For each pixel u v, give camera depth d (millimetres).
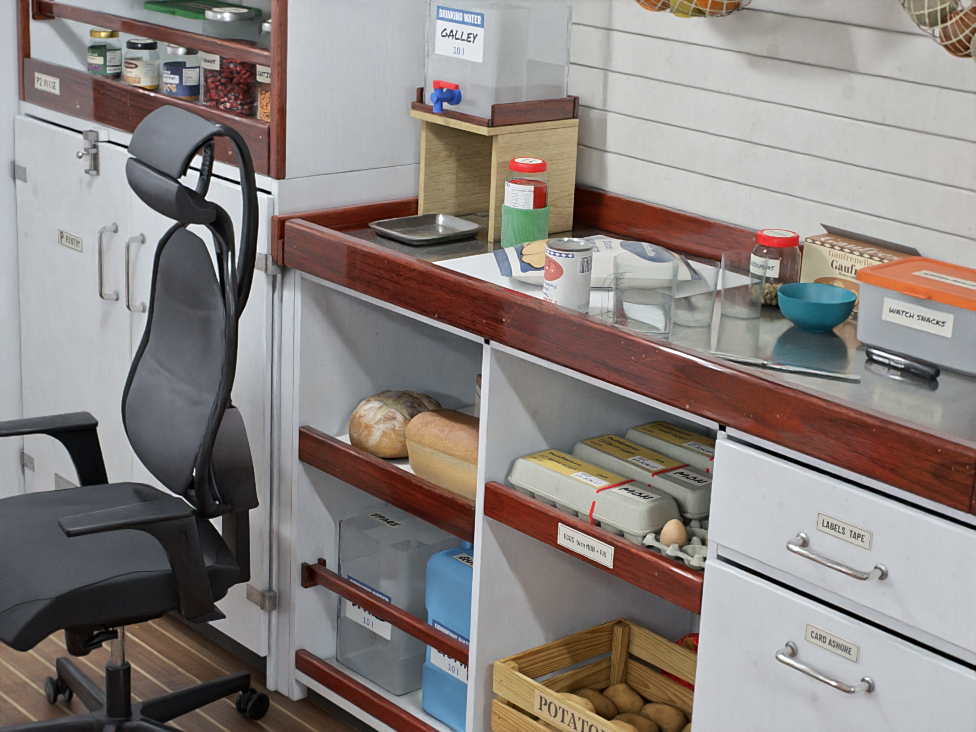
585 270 2895
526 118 3343
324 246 3216
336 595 3583
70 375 3981
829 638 2504
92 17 3778
